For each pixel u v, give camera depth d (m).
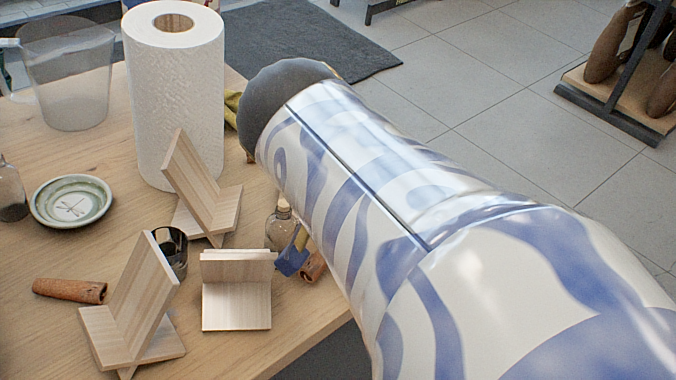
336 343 0.808
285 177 0.266
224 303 0.665
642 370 0.114
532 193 2.312
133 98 0.729
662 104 2.603
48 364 0.608
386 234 0.172
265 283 0.681
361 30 3.113
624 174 2.479
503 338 0.124
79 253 0.715
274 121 0.294
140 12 0.708
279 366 0.658
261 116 0.328
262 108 0.328
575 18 3.564
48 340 0.627
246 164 0.871
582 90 2.819
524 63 3.074
